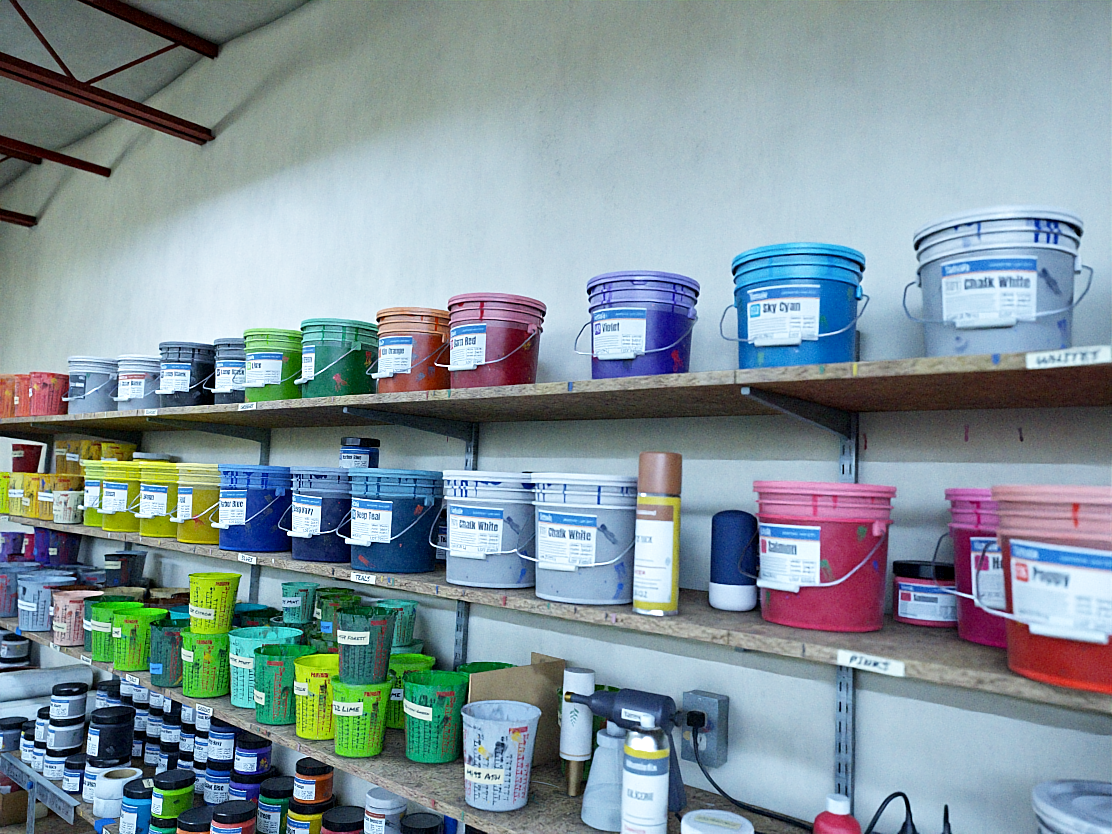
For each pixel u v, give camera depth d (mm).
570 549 1283
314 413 1930
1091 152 1226
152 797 2059
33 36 3010
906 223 1391
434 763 1582
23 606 2675
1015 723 1215
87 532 2444
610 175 1816
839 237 1464
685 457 1621
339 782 2208
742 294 1268
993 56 1328
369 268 2353
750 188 1589
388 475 1597
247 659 1897
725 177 1627
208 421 2397
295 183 2656
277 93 2787
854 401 1250
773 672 1461
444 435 1943
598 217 1826
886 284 1402
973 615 1077
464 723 1401
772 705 1456
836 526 1121
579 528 1281
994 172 1310
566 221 1886
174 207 3210
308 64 2678
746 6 1635
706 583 1564
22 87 3380
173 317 3120
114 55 3144
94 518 2529
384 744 1684
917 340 1360
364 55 2477
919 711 1301
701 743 1487
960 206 1338
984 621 1061
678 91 1721
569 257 1869
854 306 1234
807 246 1195
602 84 1858
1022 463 1243
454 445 2051
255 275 2760
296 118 2692
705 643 1553
